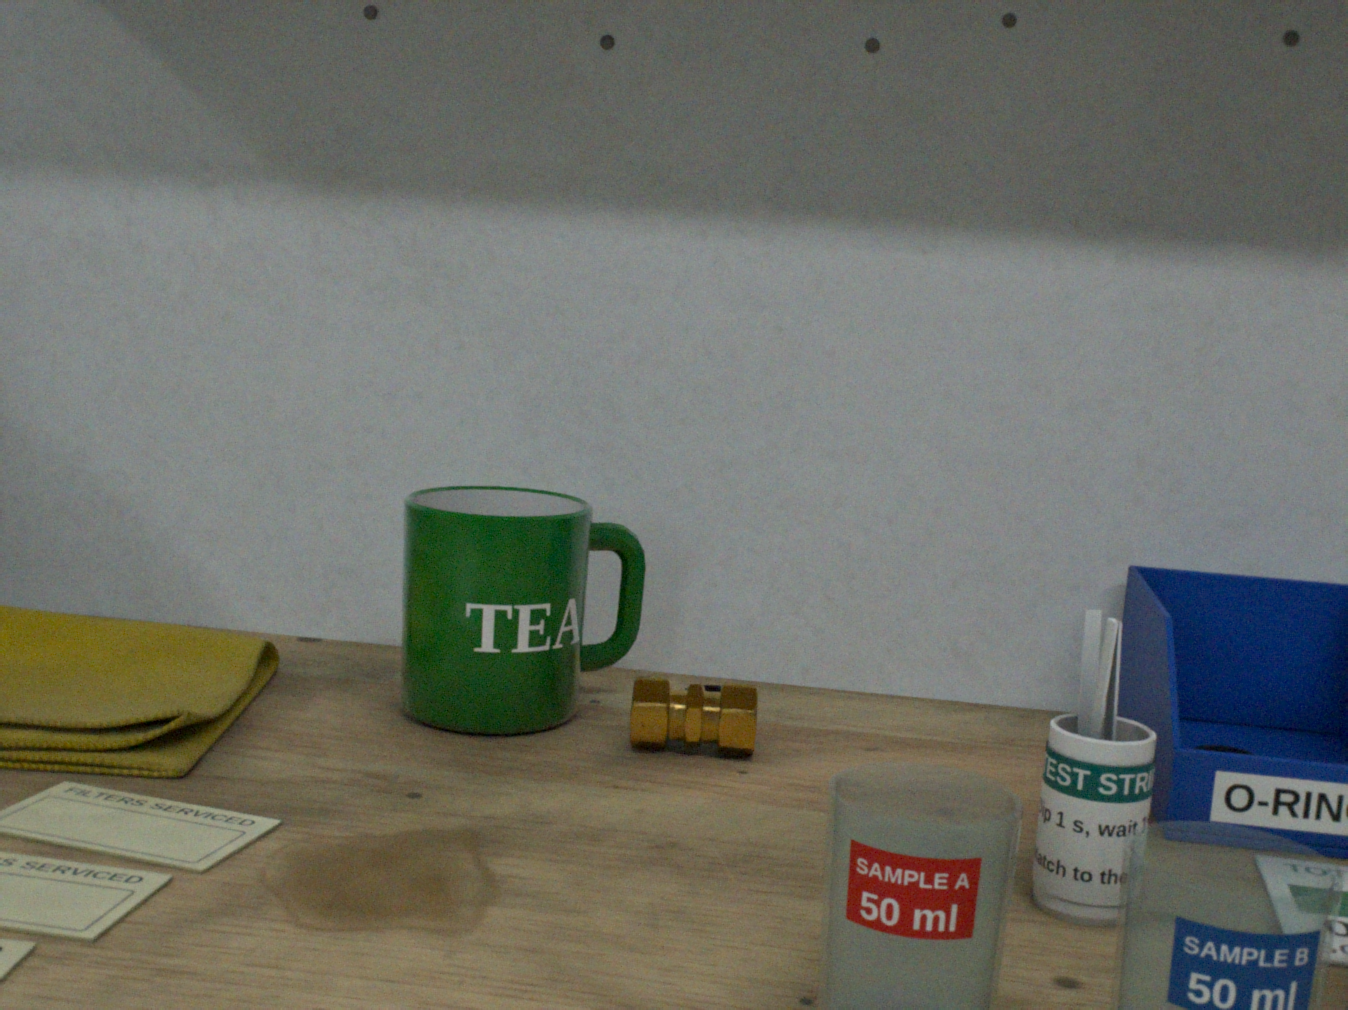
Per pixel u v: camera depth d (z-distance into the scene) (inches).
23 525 33.64
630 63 30.47
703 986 18.70
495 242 31.35
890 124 29.98
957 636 31.27
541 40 30.63
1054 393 30.31
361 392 32.18
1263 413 29.84
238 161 31.81
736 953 19.62
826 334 30.73
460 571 26.71
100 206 32.35
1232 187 29.32
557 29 30.56
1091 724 21.35
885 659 31.54
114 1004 17.40
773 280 30.72
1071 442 30.41
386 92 31.20
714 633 31.93
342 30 31.13
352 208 31.64
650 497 31.69
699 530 31.66
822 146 30.21
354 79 31.24
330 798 23.95
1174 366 29.94
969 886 16.50
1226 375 29.83
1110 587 30.72
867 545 31.24
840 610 31.51
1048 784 21.27
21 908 19.45
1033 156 29.71
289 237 31.90
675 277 30.97
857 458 31.01
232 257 32.13
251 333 32.31
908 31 29.68
